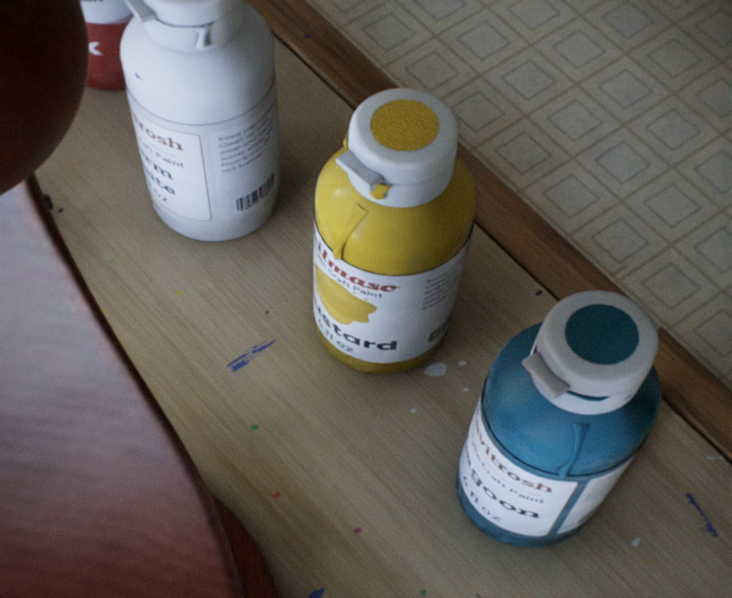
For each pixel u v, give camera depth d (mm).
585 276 476
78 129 498
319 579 426
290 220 483
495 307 470
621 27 1592
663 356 463
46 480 251
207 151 421
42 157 205
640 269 1448
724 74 1566
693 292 1438
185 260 475
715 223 1476
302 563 428
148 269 473
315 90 509
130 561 250
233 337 462
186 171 433
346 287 402
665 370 461
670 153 1515
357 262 384
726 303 1433
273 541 431
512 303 471
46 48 193
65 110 202
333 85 510
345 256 385
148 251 476
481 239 482
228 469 441
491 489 395
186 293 469
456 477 442
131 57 399
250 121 415
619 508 439
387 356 441
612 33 1588
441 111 354
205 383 455
